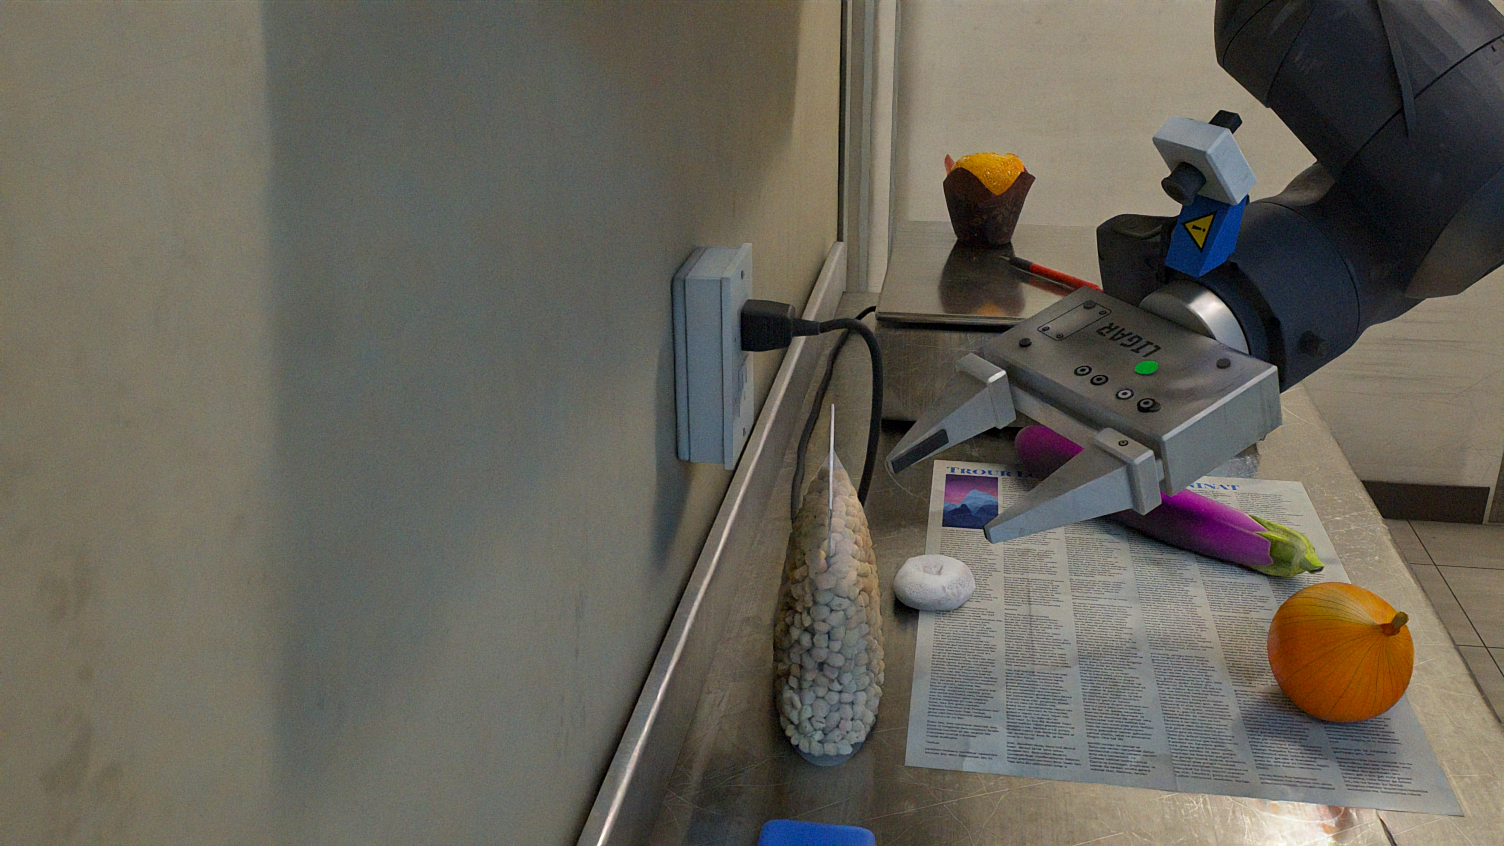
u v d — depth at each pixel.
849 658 0.744
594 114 0.600
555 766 0.597
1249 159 2.582
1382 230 0.615
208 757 0.316
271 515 0.339
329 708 0.376
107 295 0.270
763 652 0.857
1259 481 1.096
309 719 0.365
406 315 0.412
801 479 1.099
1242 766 0.751
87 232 0.263
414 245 0.415
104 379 0.271
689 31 0.784
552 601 0.577
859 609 0.739
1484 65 0.562
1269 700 0.810
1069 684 0.825
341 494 0.376
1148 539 1.002
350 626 0.386
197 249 0.300
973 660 0.849
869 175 2.659
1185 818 0.711
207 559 0.311
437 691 0.454
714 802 0.722
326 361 0.363
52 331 0.254
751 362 0.850
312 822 0.370
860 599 0.739
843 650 0.741
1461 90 0.562
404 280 0.409
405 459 0.417
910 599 0.898
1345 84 0.586
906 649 0.861
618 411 0.669
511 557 0.521
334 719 0.380
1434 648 0.864
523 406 0.525
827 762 0.753
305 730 0.363
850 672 0.754
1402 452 2.756
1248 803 0.722
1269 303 0.616
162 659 0.296
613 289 0.647
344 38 0.364
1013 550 0.985
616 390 0.663
